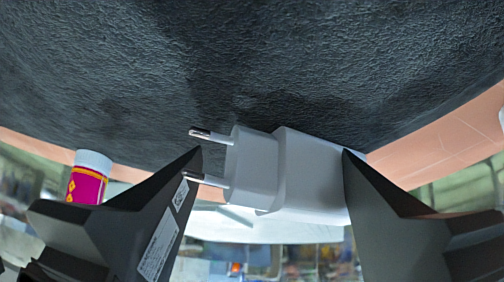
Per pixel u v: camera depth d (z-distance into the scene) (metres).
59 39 0.071
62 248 0.058
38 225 0.054
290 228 0.819
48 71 0.087
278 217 0.114
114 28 0.071
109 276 0.056
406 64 0.077
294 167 0.108
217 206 0.568
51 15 0.061
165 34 0.074
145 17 0.068
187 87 0.099
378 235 0.082
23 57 0.076
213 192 0.245
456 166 0.166
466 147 0.136
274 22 0.069
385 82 0.087
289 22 0.069
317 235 0.989
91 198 0.152
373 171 0.099
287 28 0.071
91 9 0.062
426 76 0.081
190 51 0.081
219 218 0.642
